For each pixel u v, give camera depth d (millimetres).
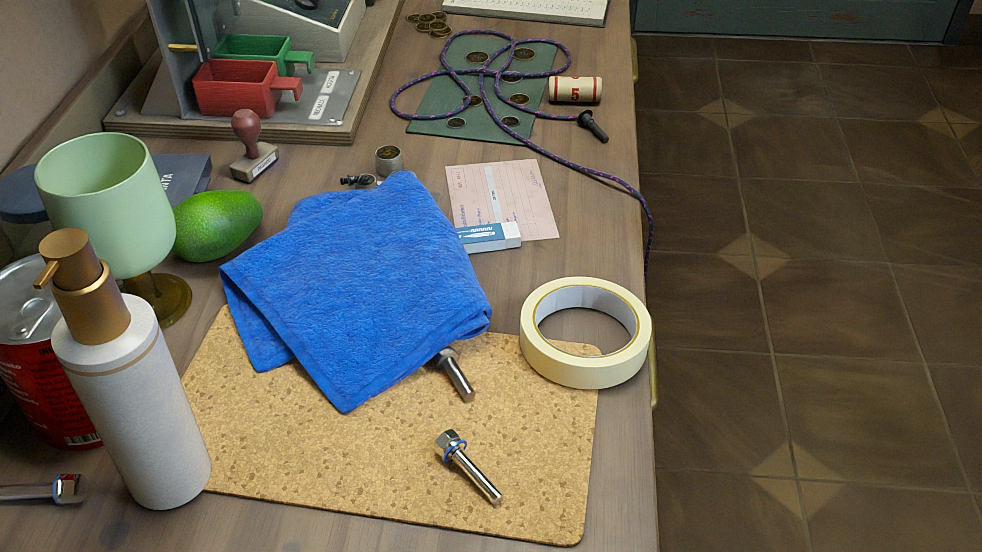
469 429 604
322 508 561
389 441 597
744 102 2357
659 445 1536
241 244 757
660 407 1598
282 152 859
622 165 835
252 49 923
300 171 835
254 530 552
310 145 867
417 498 564
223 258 744
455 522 551
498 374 640
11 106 781
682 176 2116
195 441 549
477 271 728
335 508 559
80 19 884
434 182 819
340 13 949
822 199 2043
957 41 2563
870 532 1406
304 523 556
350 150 860
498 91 923
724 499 1454
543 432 601
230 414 616
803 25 2581
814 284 1832
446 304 648
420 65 981
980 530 1406
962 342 1706
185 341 673
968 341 1708
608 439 601
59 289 444
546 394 626
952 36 2553
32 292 562
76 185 649
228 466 584
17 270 578
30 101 809
